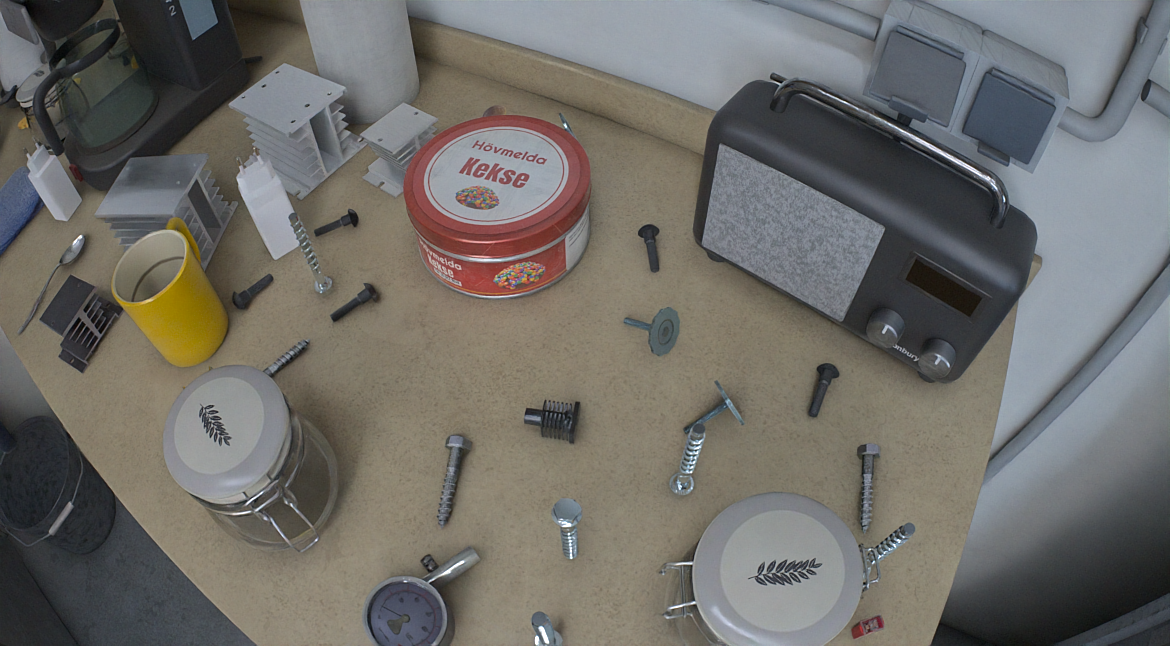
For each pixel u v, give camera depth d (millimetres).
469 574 424
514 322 547
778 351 533
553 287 569
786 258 508
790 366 524
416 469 469
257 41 832
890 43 420
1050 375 621
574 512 358
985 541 899
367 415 494
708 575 324
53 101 658
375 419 492
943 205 419
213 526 430
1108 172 439
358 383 510
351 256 588
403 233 604
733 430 491
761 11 534
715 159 490
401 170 643
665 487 464
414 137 612
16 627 827
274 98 609
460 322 546
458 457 464
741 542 332
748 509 345
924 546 431
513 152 565
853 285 481
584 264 584
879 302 477
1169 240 434
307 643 385
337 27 602
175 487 446
